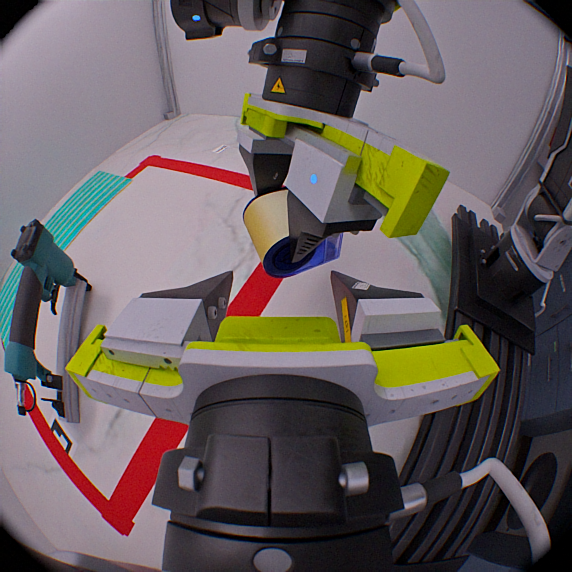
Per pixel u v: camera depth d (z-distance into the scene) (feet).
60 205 1.321
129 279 0.954
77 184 1.467
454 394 0.225
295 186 0.368
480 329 0.721
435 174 0.213
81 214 1.214
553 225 0.392
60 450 0.479
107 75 1.056
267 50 0.230
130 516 0.408
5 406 0.453
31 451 0.393
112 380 0.218
